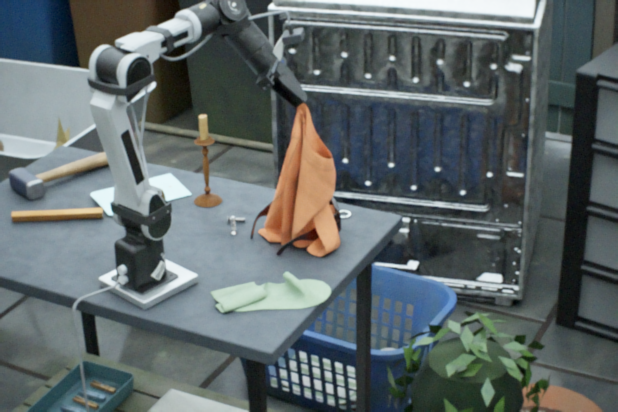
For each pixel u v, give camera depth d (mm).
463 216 3421
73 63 5101
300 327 2059
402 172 3412
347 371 2945
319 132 3436
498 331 3406
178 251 2294
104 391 2775
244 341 2008
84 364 2820
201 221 2404
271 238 2308
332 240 2264
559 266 3728
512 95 3217
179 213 2438
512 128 3276
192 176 2594
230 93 4569
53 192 2542
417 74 3275
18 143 3698
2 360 3329
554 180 4287
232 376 3243
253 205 2462
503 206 3389
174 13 4721
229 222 2397
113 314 2116
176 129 4717
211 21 2074
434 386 2100
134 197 2062
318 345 2947
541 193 3943
